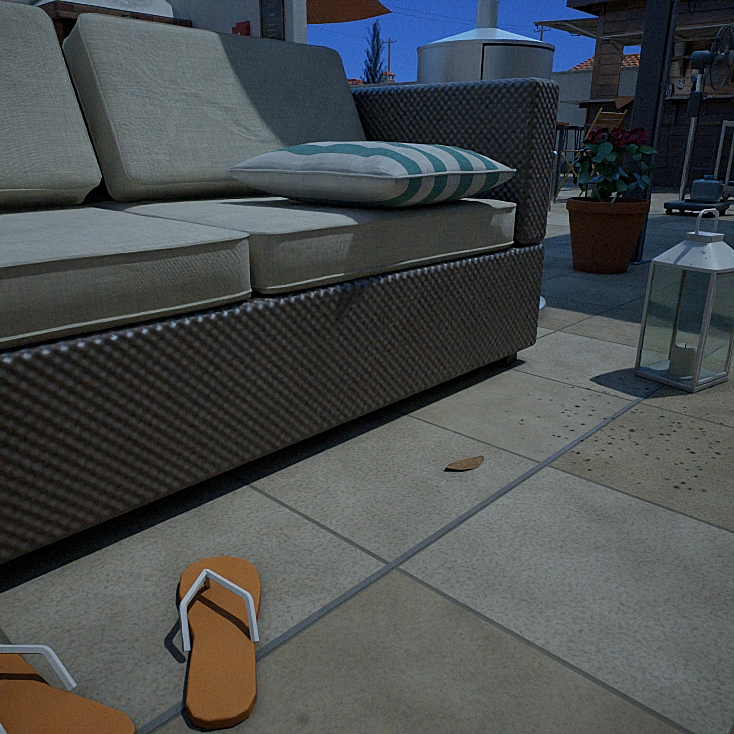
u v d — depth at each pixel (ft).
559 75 40.244
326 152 3.911
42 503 2.632
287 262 3.293
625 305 7.400
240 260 3.085
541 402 4.617
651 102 9.273
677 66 33.797
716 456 3.841
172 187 4.297
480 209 4.415
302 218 3.473
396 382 4.154
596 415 4.405
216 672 2.193
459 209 4.288
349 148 3.874
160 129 4.201
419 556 2.892
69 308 2.554
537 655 2.339
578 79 39.511
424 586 2.697
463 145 5.044
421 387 4.367
